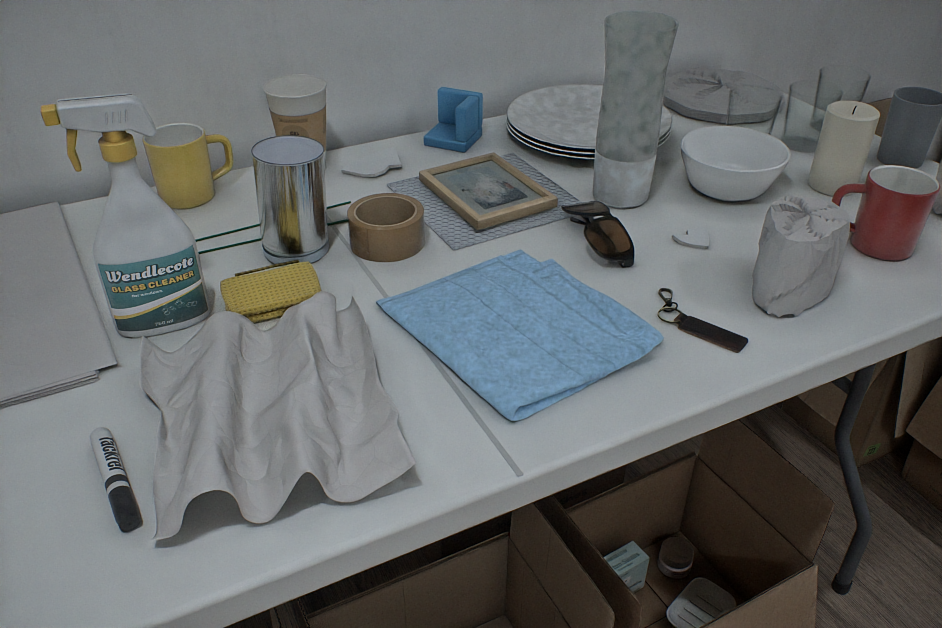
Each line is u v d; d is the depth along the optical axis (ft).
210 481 2.231
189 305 3.054
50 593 2.174
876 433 5.658
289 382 2.736
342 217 3.789
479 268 3.399
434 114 4.683
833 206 3.137
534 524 4.107
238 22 3.932
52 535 2.327
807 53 5.787
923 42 6.294
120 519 2.299
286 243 3.374
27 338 3.024
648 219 3.771
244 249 3.565
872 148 4.381
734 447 4.623
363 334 2.964
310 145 3.352
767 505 4.507
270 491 2.404
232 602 2.200
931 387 5.403
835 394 5.485
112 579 2.209
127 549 2.288
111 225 2.810
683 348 3.007
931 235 3.653
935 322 3.187
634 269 3.433
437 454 2.579
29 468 2.533
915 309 3.201
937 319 3.185
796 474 4.252
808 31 5.678
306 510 2.399
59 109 2.559
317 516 2.381
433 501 2.425
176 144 3.912
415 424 2.688
